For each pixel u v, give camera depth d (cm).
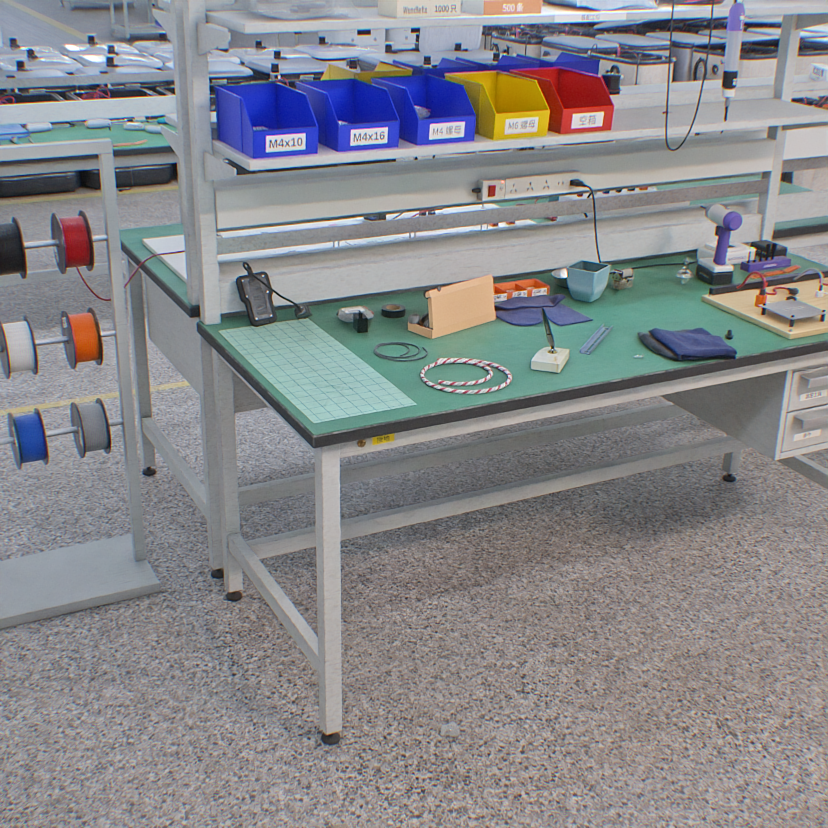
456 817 251.3
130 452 325.1
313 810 252.5
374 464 357.4
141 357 378.2
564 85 314.3
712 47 927.9
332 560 253.3
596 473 357.5
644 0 292.1
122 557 340.1
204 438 320.1
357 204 300.5
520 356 278.6
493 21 272.4
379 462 358.7
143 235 361.5
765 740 275.9
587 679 296.1
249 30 248.4
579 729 278.4
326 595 256.0
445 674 297.0
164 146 486.8
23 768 263.0
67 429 315.8
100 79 520.3
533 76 299.5
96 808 252.0
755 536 363.5
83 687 289.8
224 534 318.2
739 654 306.9
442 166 319.5
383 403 251.6
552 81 315.4
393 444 250.6
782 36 345.2
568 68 327.8
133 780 260.0
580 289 314.3
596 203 334.3
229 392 302.2
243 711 282.4
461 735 275.7
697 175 345.4
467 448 370.5
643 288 328.1
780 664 303.2
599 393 265.8
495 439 375.1
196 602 324.9
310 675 295.7
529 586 335.2
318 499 248.7
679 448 371.3
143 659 300.7
